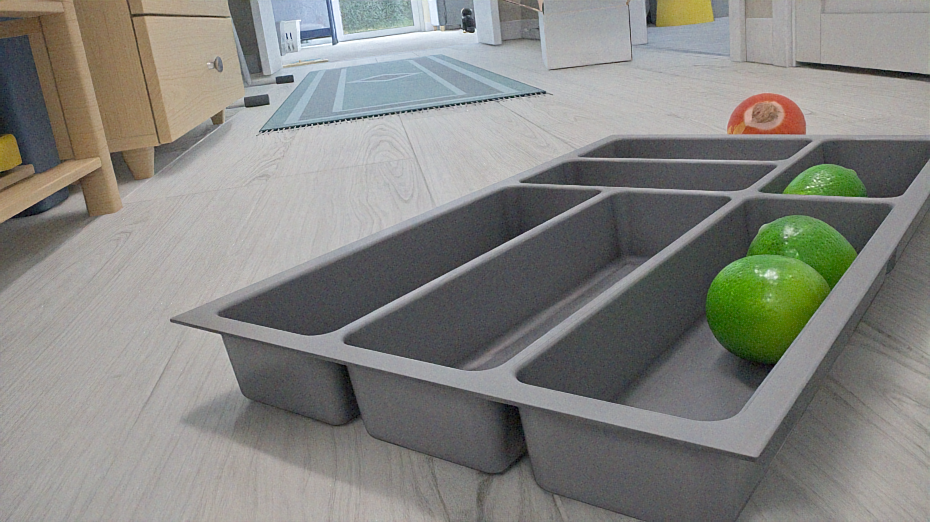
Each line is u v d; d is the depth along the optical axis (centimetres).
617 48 210.8
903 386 35.7
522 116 134.6
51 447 40.0
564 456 29.4
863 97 112.8
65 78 92.1
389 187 91.6
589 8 207.9
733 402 35.9
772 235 41.0
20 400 46.1
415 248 53.3
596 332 35.3
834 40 142.0
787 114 75.9
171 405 43.1
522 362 31.0
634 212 55.3
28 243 86.6
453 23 752.9
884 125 92.2
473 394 29.1
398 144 121.5
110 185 96.6
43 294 66.7
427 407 33.1
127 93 112.6
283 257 68.7
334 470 34.9
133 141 114.5
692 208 52.7
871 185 62.7
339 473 34.6
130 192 109.9
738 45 176.5
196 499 33.9
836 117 100.4
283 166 114.9
